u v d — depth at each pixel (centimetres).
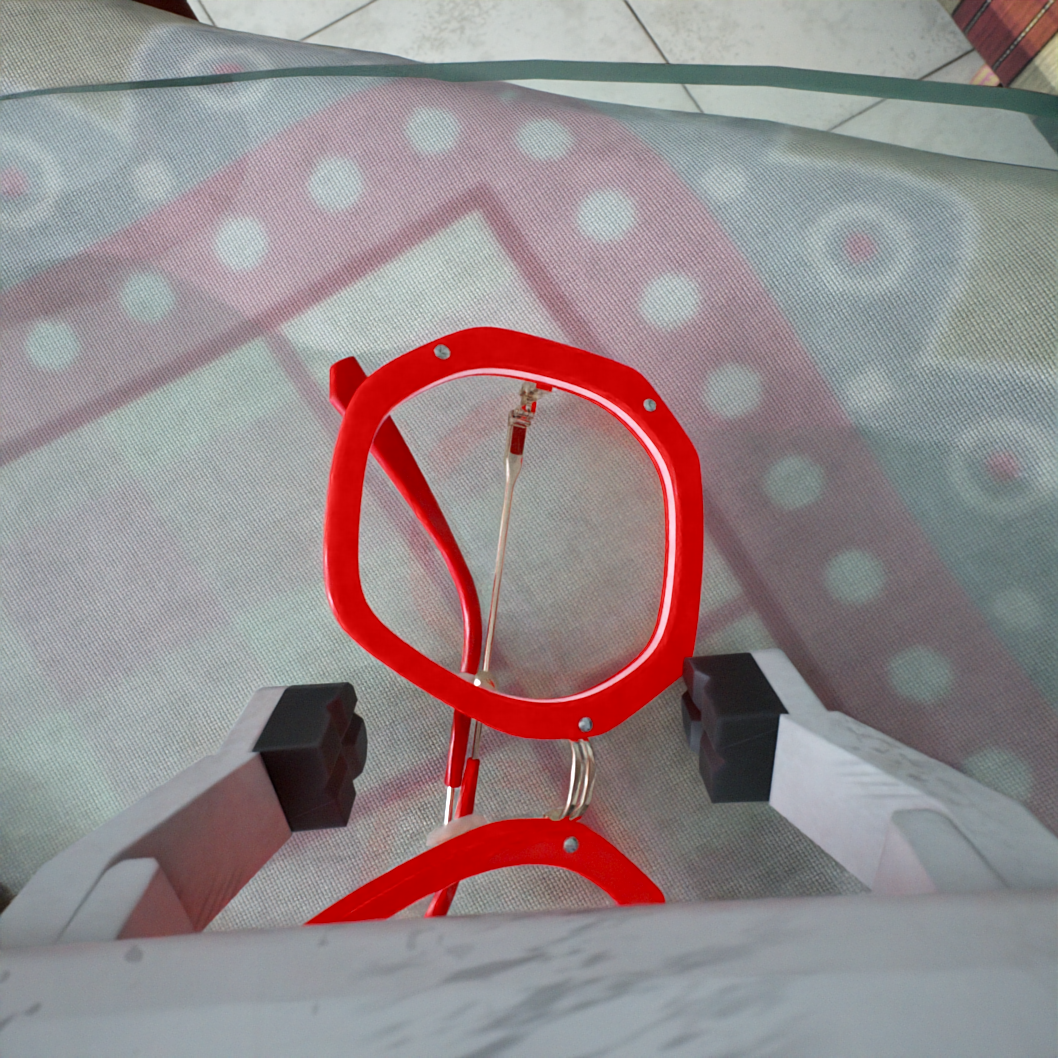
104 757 11.4
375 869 11.0
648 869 10.7
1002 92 90.2
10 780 11.5
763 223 11.4
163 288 12.3
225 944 5.0
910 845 5.9
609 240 11.7
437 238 11.9
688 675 9.4
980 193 11.5
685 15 93.8
